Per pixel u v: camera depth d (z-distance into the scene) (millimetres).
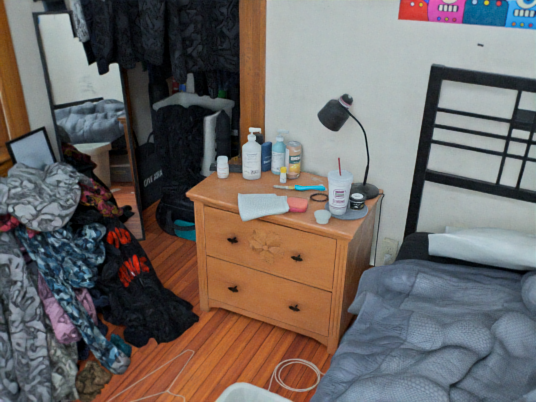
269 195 2275
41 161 2688
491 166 2210
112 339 2360
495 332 1690
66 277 2252
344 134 2417
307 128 2479
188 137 3095
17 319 2082
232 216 2289
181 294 2727
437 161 2295
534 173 2153
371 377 1554
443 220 2402
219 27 2517
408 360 1628
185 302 2660
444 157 2275
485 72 2007
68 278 2256
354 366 1605
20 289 2122
